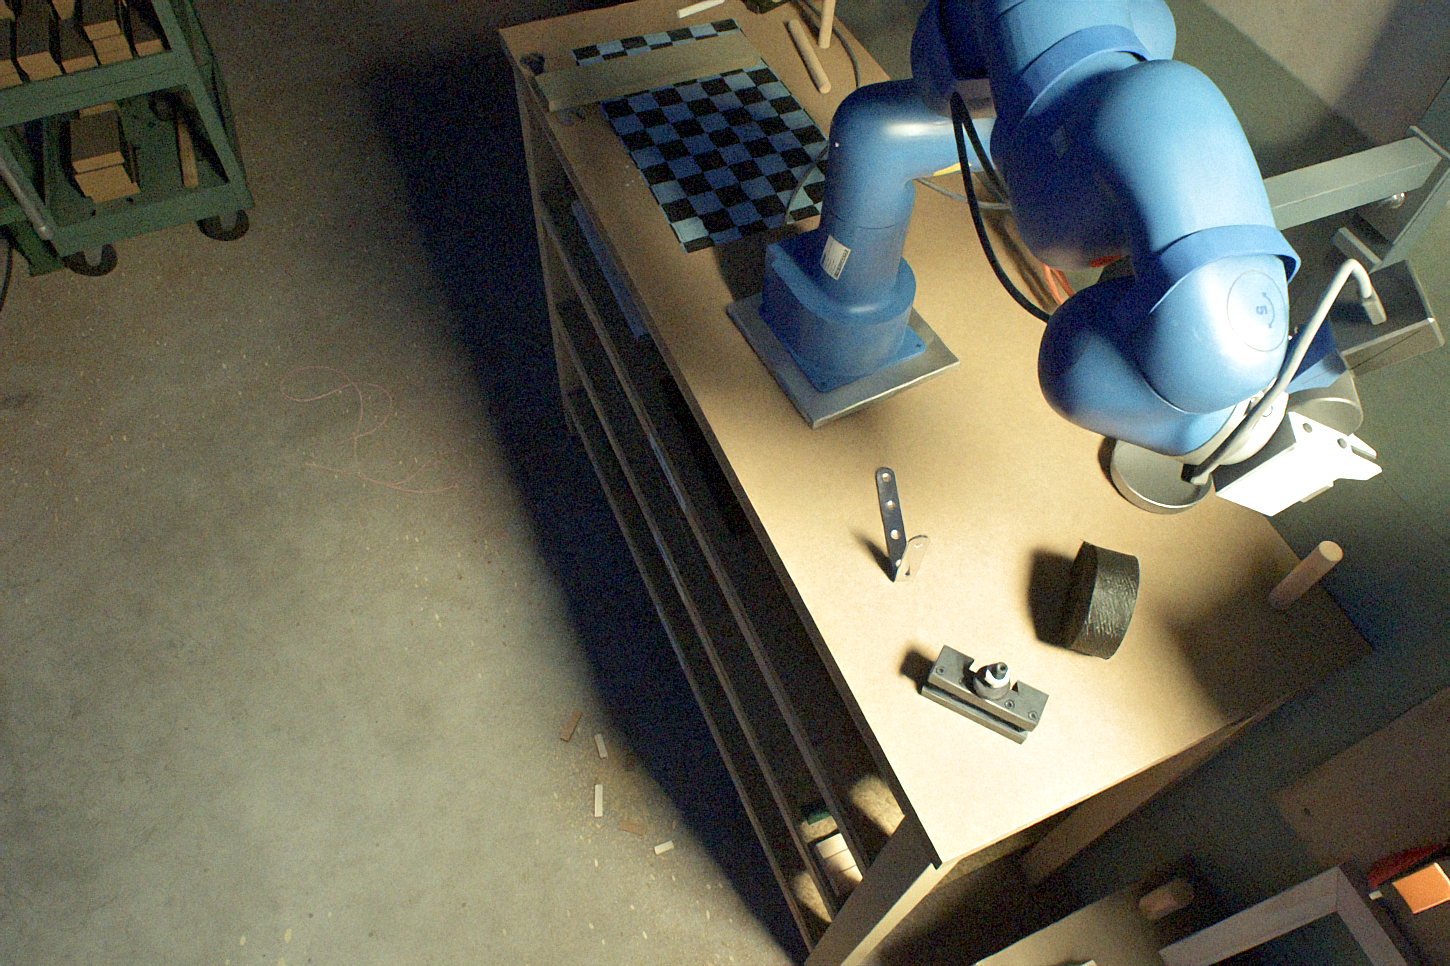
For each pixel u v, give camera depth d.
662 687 1.732
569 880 1.547
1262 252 0.436
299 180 2.435
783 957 1.495
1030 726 0.771
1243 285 0.438
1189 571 0.898
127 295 2.203
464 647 1.760
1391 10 0.668
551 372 2.117
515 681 1.728
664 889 1.545
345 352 2.129
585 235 1.455
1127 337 0.468
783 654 1.100
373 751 1.649
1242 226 0.441
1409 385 0.750
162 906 1.498
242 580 1.817
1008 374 1.021
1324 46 0.725
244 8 2.855
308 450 1.984
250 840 1.560
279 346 2.133
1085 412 0.505
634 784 1.636
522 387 2.092
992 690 0.765
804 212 1.146
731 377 1.005
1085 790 0.782
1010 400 1.002
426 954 1.479
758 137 1.220
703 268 1.090
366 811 1.594
